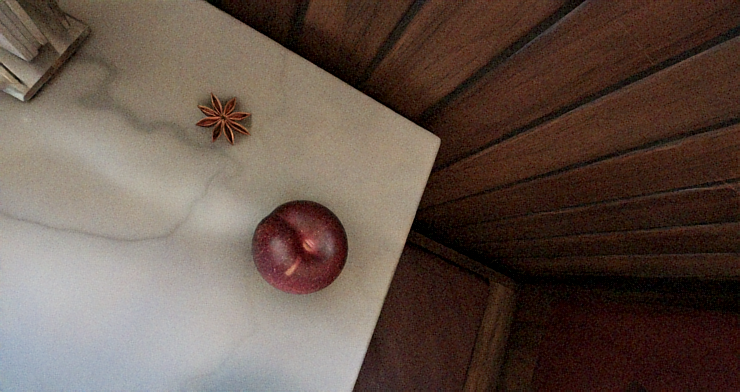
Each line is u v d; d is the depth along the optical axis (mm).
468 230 598
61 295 211
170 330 228
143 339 222
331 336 264
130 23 246
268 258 215
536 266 644
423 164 314
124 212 228
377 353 554
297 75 284
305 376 253
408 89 312
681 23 183
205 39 263
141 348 221
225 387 234
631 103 240
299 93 283
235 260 248
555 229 469
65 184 220
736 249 356
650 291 553
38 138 218
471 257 749
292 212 226
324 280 226
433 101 315
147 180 236
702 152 257
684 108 229
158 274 230
